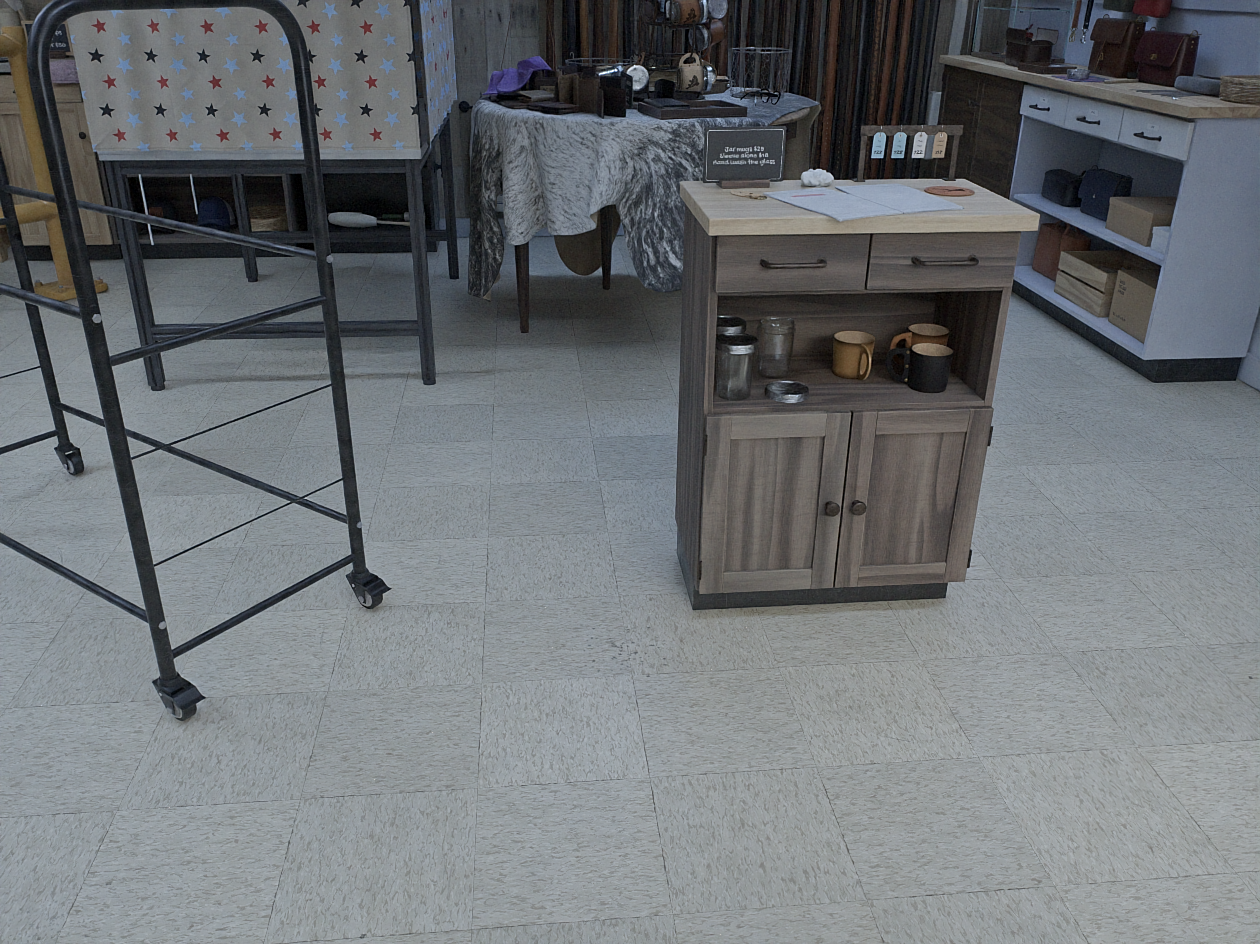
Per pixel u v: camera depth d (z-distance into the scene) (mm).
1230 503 2897
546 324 4294
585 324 4299
